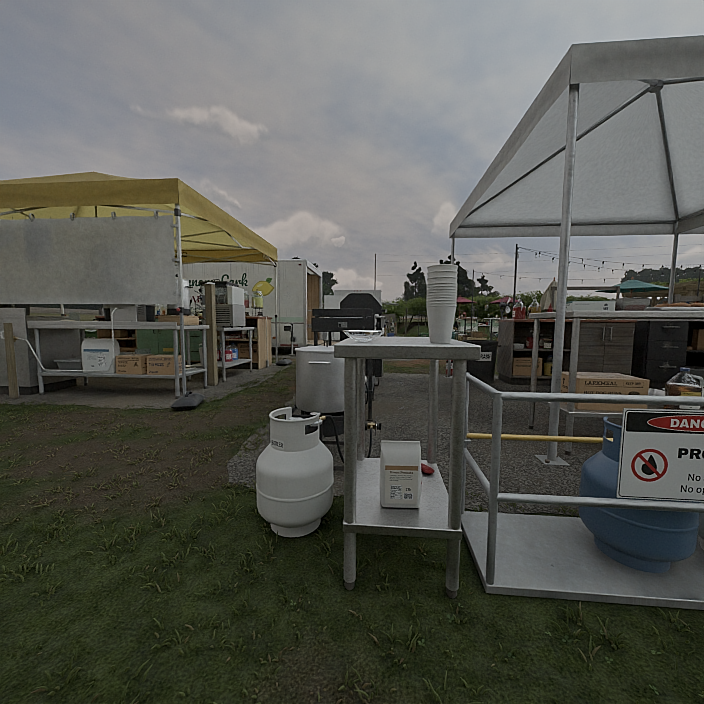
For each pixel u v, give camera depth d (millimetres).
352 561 990
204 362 3998
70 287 3383
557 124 2685
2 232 3392
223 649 819
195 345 5734
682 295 7567
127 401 3349
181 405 3000
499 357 4777
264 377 4864
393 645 832
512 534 1230
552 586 987
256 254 6228
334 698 714
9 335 3379
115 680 747
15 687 732
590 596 965
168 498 1519
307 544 1209
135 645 828
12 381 3420
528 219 4686
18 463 1883
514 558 1104
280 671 768
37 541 1217
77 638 845
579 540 1198
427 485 1210
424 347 886
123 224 3267
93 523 1327
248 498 1523
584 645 835
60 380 3926
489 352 4411
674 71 1689
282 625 885
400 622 896
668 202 4307
